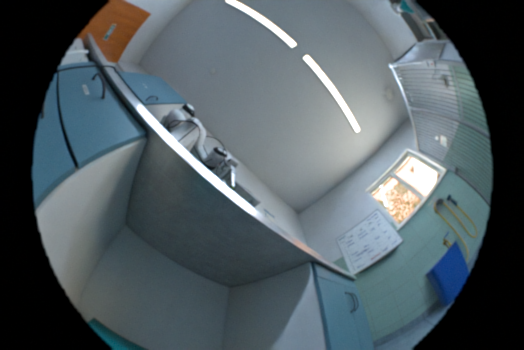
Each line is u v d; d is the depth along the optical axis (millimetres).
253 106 1865
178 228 408
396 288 602
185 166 302
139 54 1163
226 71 1617
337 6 885
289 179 2397
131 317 150
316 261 497
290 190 2500
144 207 373
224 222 381
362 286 944
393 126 1852
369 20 851
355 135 2004
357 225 1585
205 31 1259
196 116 1911
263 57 1526
